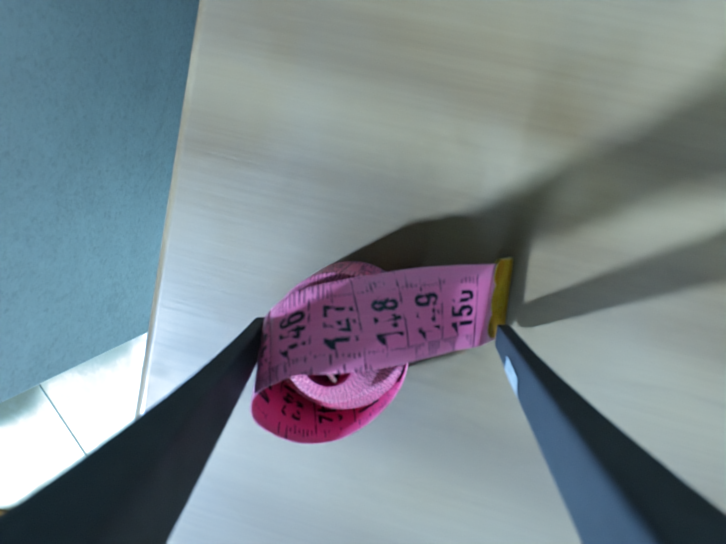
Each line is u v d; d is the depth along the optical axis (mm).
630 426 147
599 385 147
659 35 131
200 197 156
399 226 148
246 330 130
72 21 224
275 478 166
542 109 138
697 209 136
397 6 140
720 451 144
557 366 148
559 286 144
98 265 287
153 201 327
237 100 150
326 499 165
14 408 1180
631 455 75
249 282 158
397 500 161
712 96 132
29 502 62
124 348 1115
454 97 141
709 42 130
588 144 138
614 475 70
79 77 237
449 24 138
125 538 64
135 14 265
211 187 155
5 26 193
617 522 66
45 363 262
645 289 141
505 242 145
